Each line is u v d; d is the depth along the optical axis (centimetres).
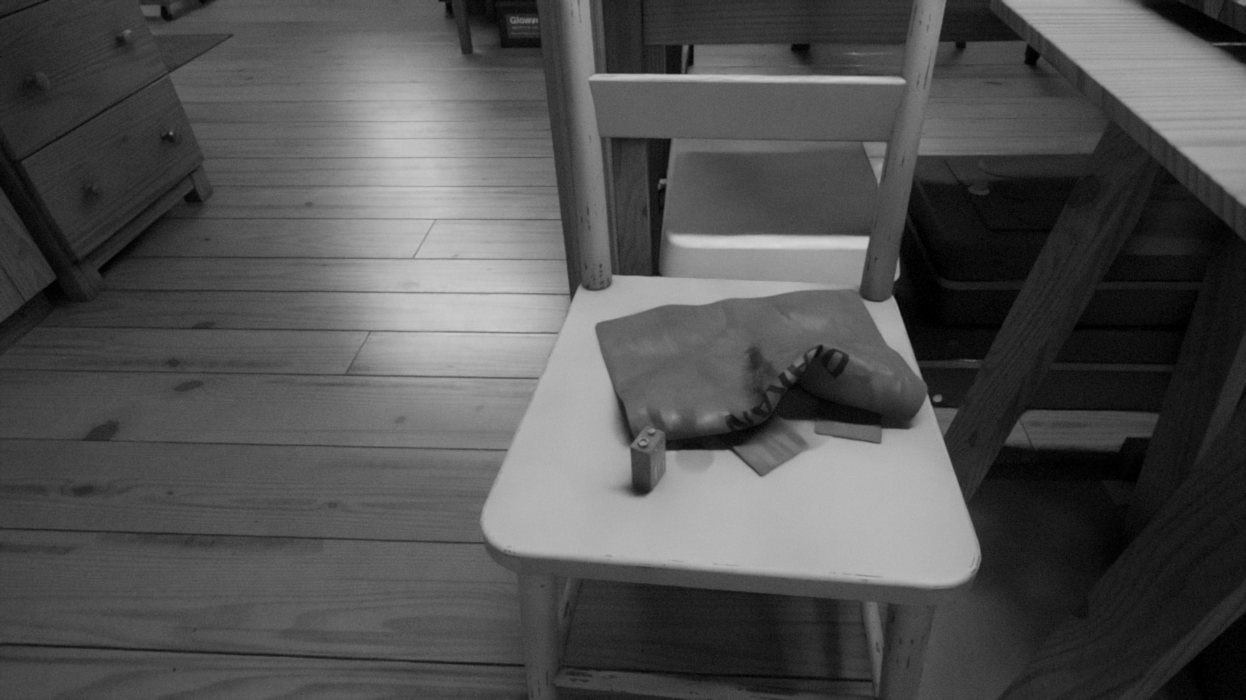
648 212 102.4
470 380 139.9
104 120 164.3
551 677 70.1
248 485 120.8
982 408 87.9
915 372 69.6
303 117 247.4
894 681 63.9
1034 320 79.0
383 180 208.2
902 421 64.6
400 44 308.7
